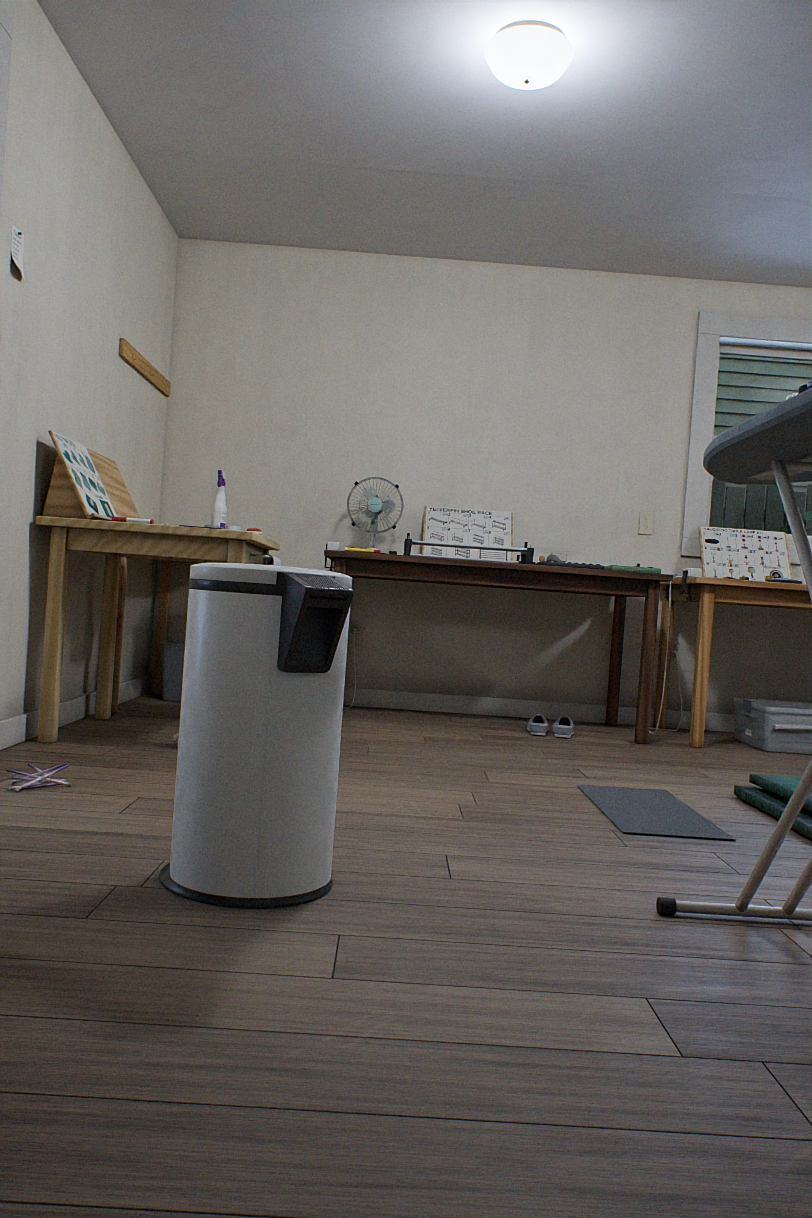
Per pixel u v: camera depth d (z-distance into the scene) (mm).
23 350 2952
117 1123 989
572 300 4807
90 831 2109
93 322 3580
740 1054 1249
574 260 4684
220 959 1441
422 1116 1045
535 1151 993
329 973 1417
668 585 4727
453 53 2986
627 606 4837
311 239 4655
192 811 1711
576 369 4813
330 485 4797
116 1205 860
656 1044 1260
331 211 4294
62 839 2028
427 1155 972
